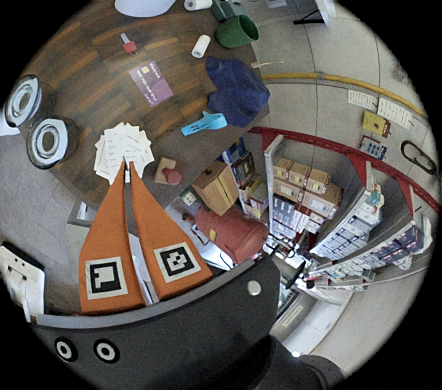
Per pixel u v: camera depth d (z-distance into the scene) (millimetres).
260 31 244
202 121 214
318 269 1186
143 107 177
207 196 593
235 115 314
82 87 88
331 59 171
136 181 87
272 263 51
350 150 370
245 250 820
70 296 541
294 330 3407
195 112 247
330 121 386
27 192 240
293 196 709
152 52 128
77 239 235
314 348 457
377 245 284
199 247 1715
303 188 615
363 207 316
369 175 281
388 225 247
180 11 84
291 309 4364
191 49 163
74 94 84
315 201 582
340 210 629
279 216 991
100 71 93
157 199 275
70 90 74
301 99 422
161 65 153
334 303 2294
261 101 336
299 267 708
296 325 3601
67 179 129
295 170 582
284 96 475
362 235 376
